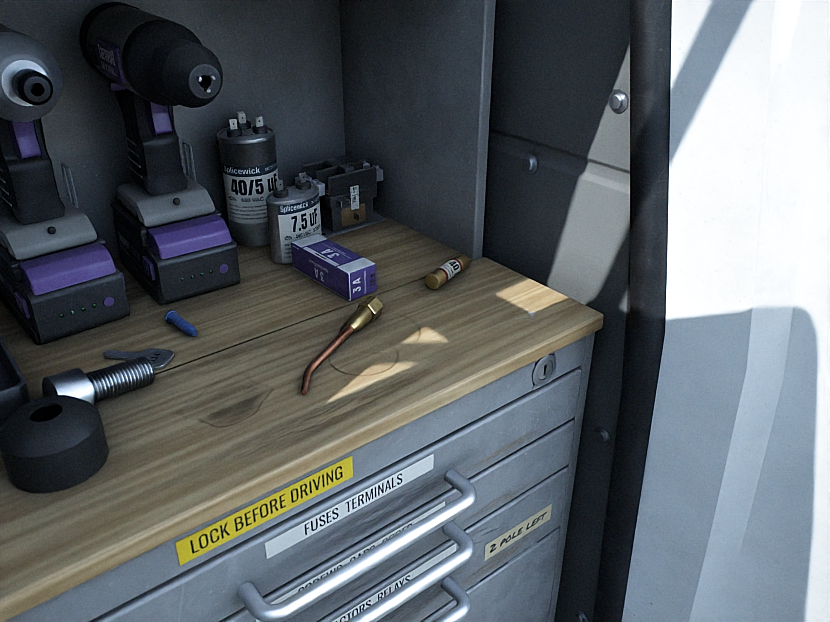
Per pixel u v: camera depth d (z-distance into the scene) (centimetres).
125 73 53.0
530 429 60.8
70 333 56.5
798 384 53.9
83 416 42.8
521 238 69.7
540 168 65.2
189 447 45.6
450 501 57.4
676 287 55.0
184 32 52.9
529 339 56.9
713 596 64.6
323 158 79.6
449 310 60.8
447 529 57.9
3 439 41.6
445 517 51.7
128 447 45.6
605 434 68.6
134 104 58.4
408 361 54.1
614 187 59.7
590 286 64.8
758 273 50.7
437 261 68.9
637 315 56.5
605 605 70.2
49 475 41.5
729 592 64.6
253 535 45.6
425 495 55.0
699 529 61.3
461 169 67.0
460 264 65.9
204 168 71.5
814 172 48.4
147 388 51.1
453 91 64.7
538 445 62.5
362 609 55.5
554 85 61.2
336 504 49.1
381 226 76.2
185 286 61.0
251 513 44.7
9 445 41.1
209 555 43.9
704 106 49.2
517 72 63.9
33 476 41.4
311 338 56.9
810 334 52.1
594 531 74.2
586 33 57.3
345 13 73.5
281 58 72.1
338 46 75.5
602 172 60.6
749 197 49.3
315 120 77.2
